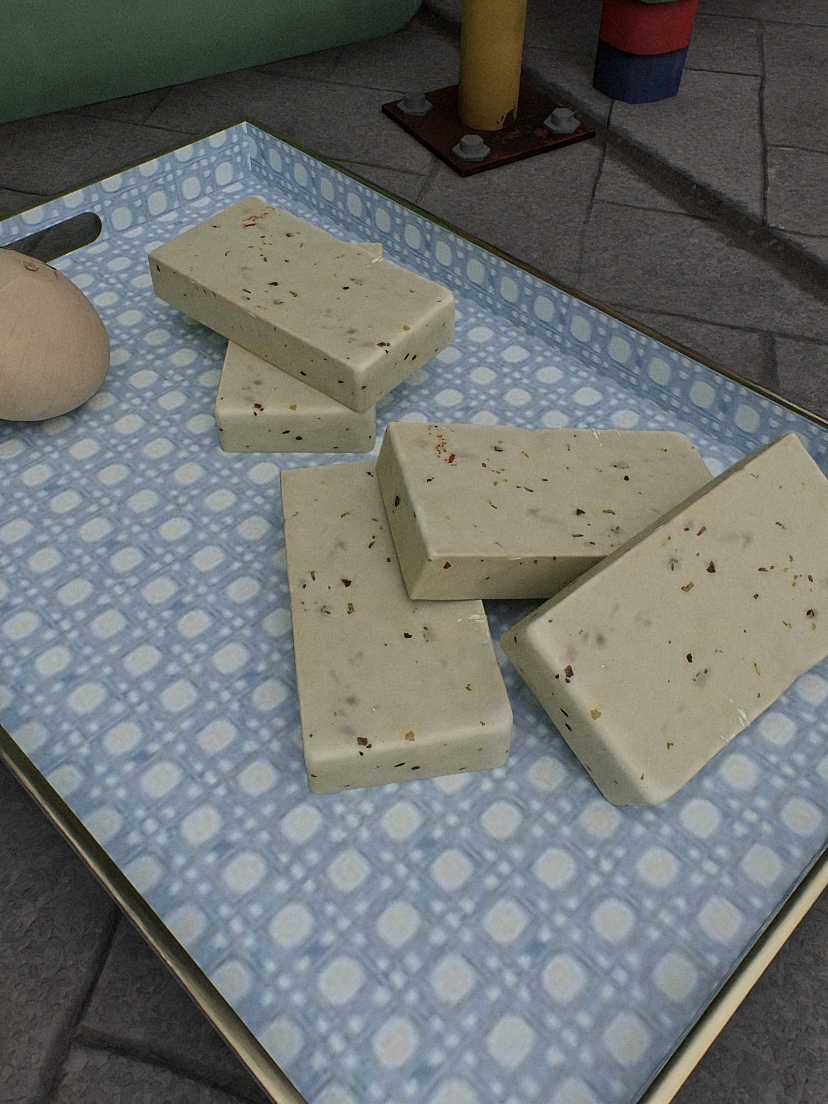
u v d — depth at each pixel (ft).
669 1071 0.753
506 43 1.888
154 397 1.436
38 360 1.261
